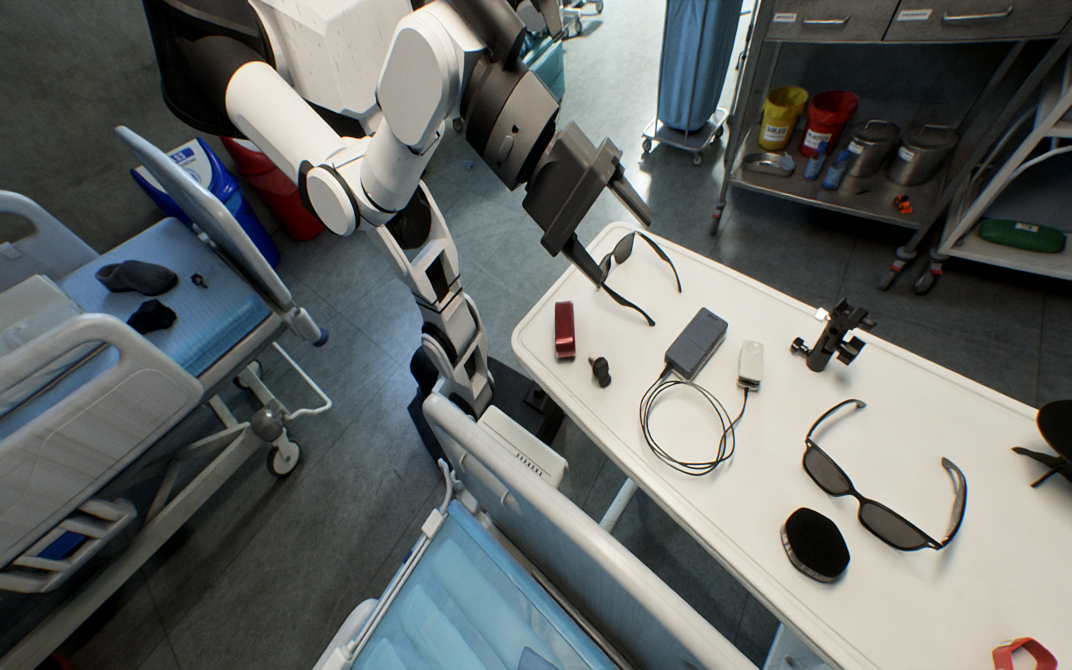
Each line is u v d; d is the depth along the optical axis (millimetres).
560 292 821
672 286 779
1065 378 1517
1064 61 1527
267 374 2184
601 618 804
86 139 2168
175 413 1226
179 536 1751
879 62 1877
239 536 1700
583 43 3895
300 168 540
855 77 1948
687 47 2185
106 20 2111
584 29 4076
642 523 1452
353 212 525
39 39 2000
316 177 506
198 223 1693
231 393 2151
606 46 3763
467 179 2928
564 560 728
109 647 1563
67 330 1009
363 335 2224
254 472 1857
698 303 746
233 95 536
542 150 391
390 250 944
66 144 2130
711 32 2083
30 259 1559
